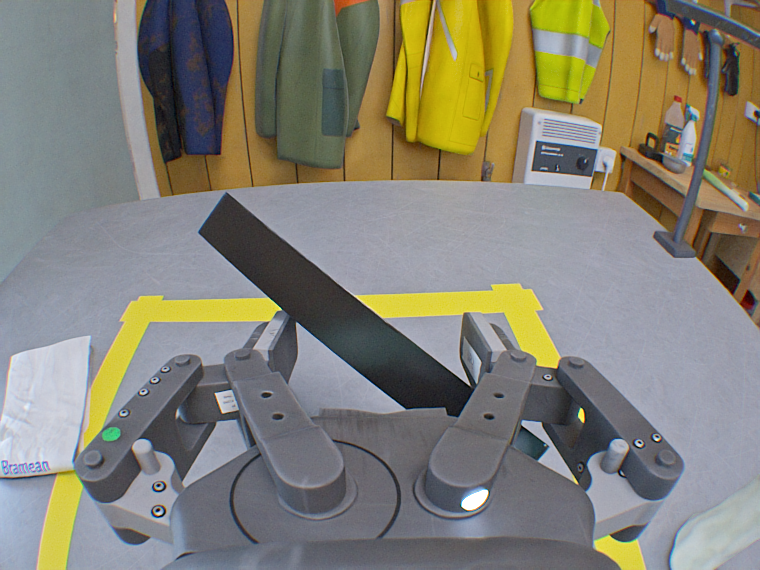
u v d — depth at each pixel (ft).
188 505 0.175
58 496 0.509
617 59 2.928
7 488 0.453
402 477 0.215
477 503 0.180
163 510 0.185
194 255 1.338
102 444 0.203
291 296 0.431
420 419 0.274
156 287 1.171
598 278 1.230
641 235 1.537
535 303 1.115
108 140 2.810
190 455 0.296
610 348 0.945
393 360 0.415
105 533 0.482
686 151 3.282
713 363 0.846
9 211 1.566
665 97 3.132
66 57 1.810
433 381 0.410
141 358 0.903
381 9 2.725
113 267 1.279
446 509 0.183
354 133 3.463
